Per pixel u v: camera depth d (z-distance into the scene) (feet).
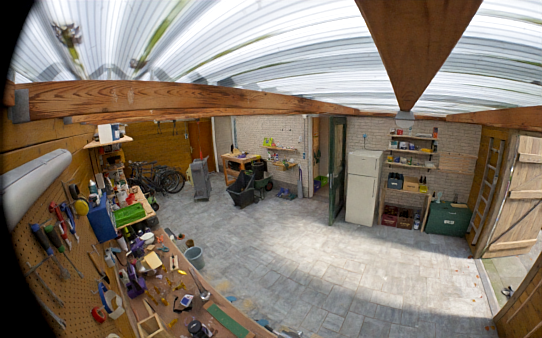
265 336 2.059
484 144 7.697
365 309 4.861
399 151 10.569
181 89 1.934
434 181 9.926
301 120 13.163
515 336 1.878
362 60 1.722
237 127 16.591
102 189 3.728
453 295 4.771
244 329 2.074
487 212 6.298
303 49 1.393
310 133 13.414
